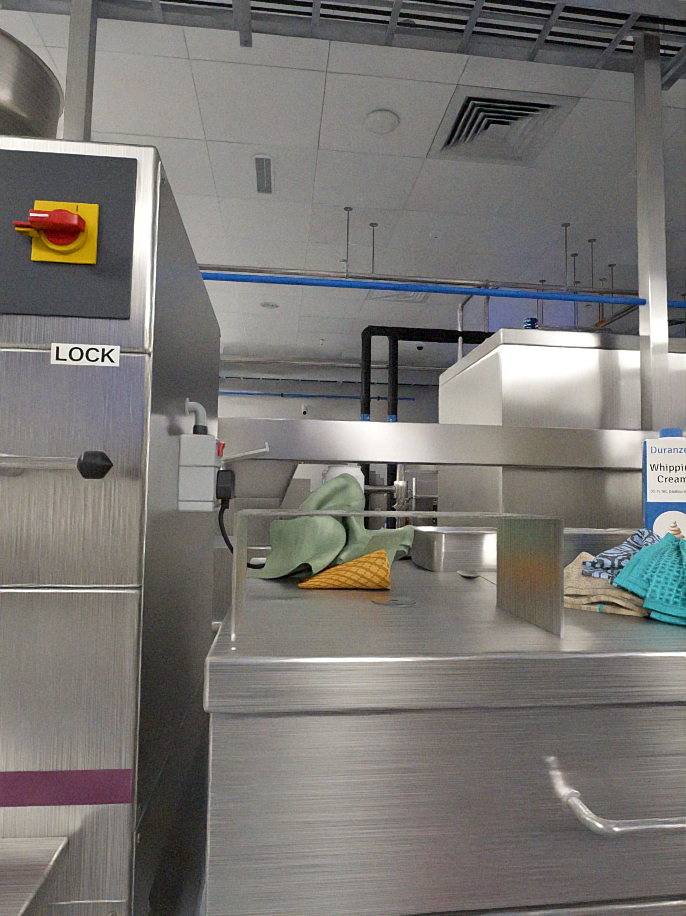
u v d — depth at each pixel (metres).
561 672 0.442
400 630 0.510
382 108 2.877
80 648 0.612
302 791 0.436
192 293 0.923
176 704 0.864
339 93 2.774
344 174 3.476
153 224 0.650
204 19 1.925
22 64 0.740
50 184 0.633
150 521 0.662
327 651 0.436
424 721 0.449
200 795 1.144
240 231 4.250
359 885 0.436
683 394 2.064
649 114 1.916
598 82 2.664
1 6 1.847
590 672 0.444
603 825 0.419
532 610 0.547
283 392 7.975
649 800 0.465
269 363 4.282
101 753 0.608
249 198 3.780
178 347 0.812
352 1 1.831
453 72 2.622
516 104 2.858
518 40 1.989
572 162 3.304
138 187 0.647
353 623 0.535
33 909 0.507
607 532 1.027
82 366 0.629
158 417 0.692
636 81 1.967
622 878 0.459
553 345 2.021
